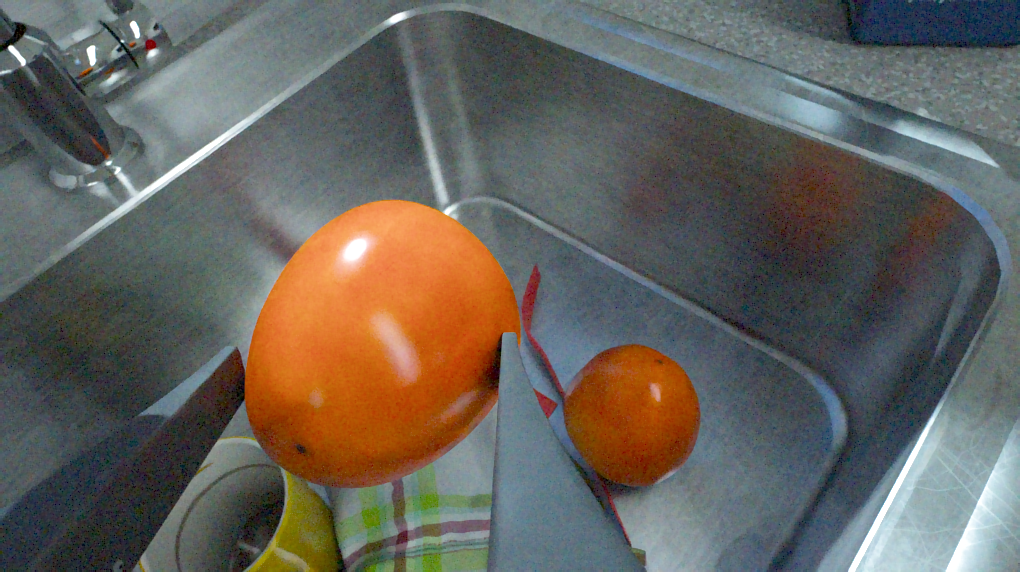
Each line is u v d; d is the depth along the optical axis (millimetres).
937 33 348
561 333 477
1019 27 337
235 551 406
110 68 354
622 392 356
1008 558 204
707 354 452
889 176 312
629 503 399
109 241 363
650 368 359
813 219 358
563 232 530
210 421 161
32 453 381
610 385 361
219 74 428
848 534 247
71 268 354
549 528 104
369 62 443
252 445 351
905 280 337
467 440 410
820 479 392
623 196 454
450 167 539
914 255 327
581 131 441
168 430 143
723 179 383
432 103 494
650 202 439
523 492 113
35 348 358
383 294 158
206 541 381
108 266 369
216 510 385
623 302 486
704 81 360
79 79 346
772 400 426
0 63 317
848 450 390
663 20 403
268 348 158
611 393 360
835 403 418
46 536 110
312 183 450
